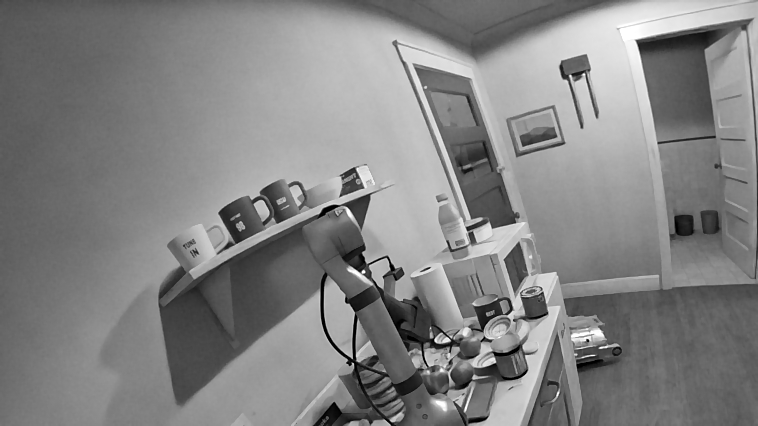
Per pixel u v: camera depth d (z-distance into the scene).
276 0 0.620
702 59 2.302
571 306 3.046
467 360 1.001
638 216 2.438
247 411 0.790
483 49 1.854
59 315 0.396
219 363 0.717
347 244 0.439
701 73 2.415
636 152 2.087
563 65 1.764
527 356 0.911
